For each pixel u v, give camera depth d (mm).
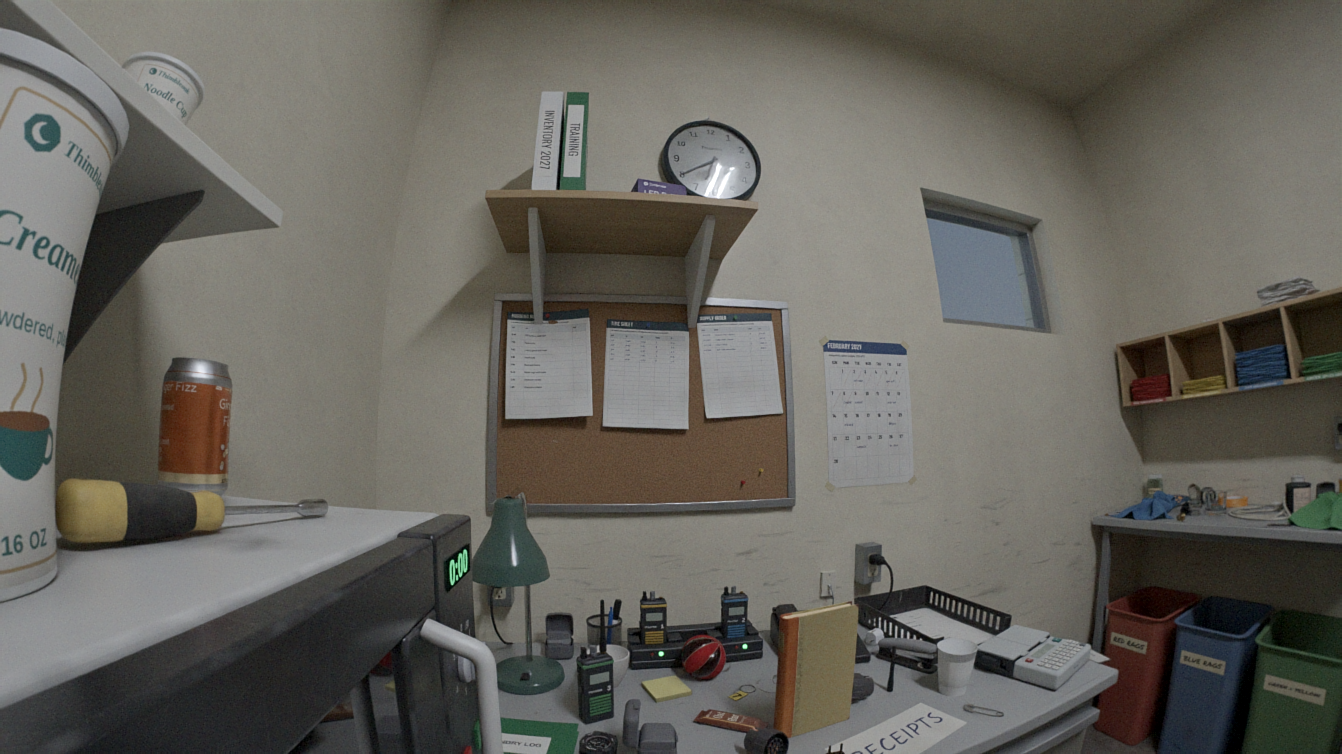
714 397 1221
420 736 220
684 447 1197
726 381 1231
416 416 1141
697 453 1198
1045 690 592
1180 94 1034
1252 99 736
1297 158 633
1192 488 997
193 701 73
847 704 666
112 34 244
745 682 847
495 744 242
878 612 1023
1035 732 555
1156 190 1277
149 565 133
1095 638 1226
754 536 1198
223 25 410
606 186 1281
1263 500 840
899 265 1362
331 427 888
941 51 1543
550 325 1198
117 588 101
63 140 79
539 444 1157
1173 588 1176
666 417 1191
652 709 755
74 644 61
